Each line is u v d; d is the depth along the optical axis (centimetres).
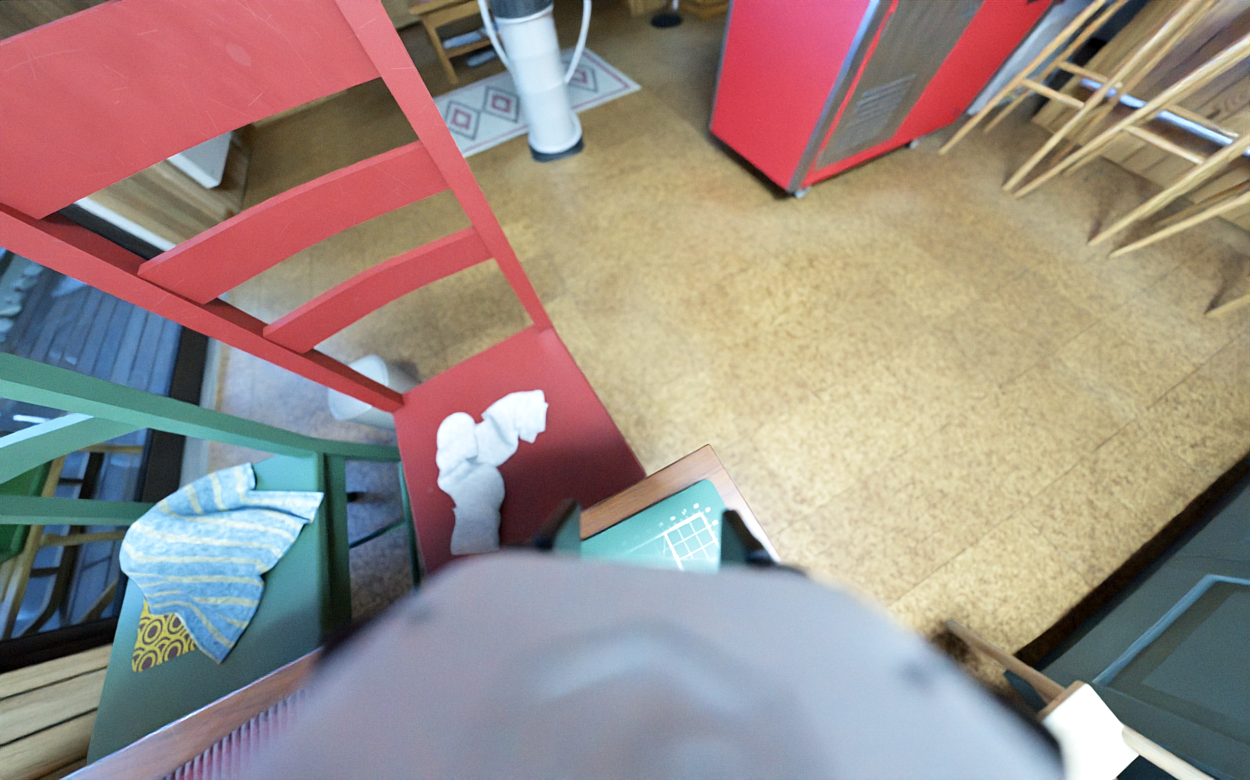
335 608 49.2
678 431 97.8
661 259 127.5
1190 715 44.4
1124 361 93.1
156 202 130.9
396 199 34.3
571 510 12.4
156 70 20.9
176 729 17.8
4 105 18.5
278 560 49.1
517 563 6.3
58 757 58.7
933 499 82.9
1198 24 100.1
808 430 94.1
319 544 50.1
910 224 124.4
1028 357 96.8
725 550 11.7
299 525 49.7
